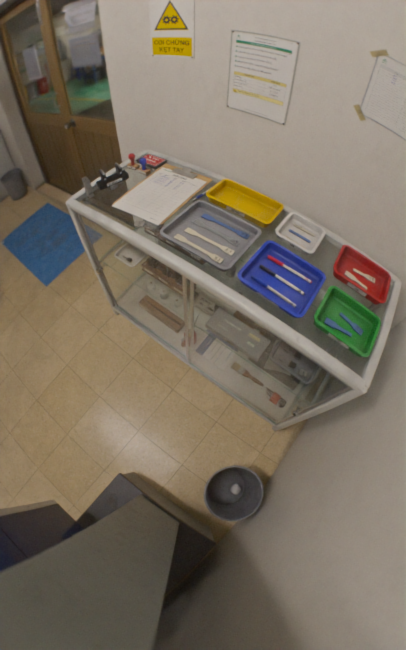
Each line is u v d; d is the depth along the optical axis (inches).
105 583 11.05
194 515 49.04
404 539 10.79
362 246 33.49
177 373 62.90
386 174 23.35
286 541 25.73
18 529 19.01
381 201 26.47
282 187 35.44
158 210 35.23
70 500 49.36
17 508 22.38
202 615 23.09
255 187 38.55
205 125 34.19
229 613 19.74
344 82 17.86
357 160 24.74
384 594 8.02
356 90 17.78
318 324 26.54
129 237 33.14
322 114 22.93
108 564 13.55
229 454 54.94
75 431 56.52
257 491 43.31
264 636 12.31
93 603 8.46
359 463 24.95
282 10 13.59
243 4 14.73
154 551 20.61
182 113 34.35
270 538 29.94
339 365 25.75
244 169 37.05
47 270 76.05
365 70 15.06
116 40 25.97
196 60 25.01
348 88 18.18
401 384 26.65
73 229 83.42
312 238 33.37
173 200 36.17
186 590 35.33
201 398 60.40
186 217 34.42
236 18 16.96
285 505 34.86
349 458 28.02
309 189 32.75
